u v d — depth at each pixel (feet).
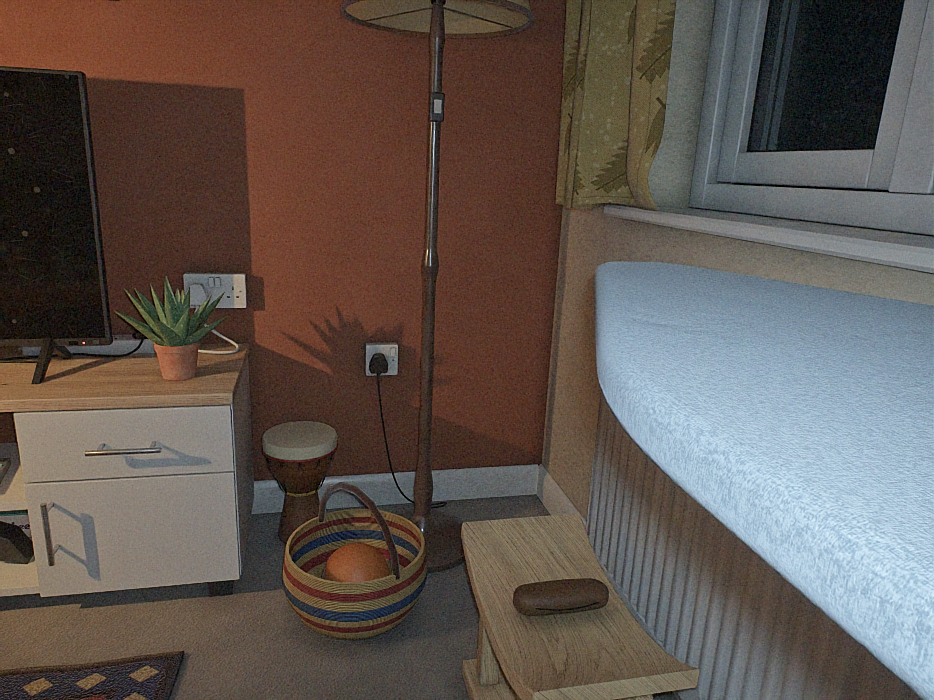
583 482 5.627
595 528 4.656
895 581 0.489
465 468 6.478
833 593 0.540
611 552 4.374
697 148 4.682
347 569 4.545
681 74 4.539
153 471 4.426
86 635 4.448
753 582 2.960
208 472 4.545
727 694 3.162
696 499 0.744
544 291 6.156
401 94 5.409
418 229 5.740
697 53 4.524
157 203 5.230
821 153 3.647
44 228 4.435
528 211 5.913
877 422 0.769
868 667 2.350
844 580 0.528
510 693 3.964
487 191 5.783
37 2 4.704
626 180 4.428
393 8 5.048
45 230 4.439
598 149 4.410
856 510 0.557
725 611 3.166
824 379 0.931
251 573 5.195
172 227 5.302
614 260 4.976
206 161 5.225
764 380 0.913
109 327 4.711
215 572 4.723
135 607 4.745
